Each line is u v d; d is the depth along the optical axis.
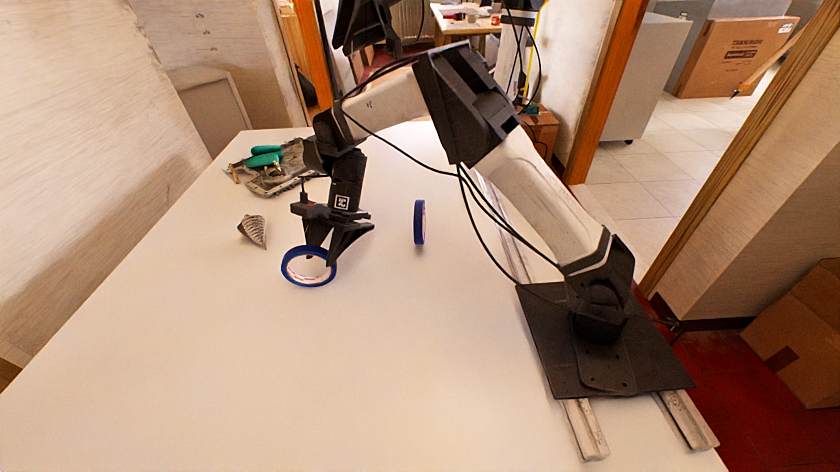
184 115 1.177
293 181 0.873
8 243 0.657
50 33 0.754
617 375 0.428
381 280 0.625
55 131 0.753
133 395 0.469
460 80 0.352
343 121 0.468
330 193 0.568
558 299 0.536
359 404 0.452
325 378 0.481
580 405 0.419
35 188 0.708
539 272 0.631
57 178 0.752
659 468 0.388
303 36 2.927
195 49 1.869
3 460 0.411
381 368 0.491
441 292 0.599
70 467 0.404
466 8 3.614
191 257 0.687
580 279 0.411
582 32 1.905
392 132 1.154
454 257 0.668
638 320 0.502
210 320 0.565
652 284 1.415
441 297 0.590
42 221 0.718
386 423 0.433
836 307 0.994
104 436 0.429
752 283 1.146
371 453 0.407
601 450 0.378
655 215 1.924
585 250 0.387
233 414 0.446
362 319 0.559
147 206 0.996
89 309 0.589
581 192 2.127
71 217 0.778
